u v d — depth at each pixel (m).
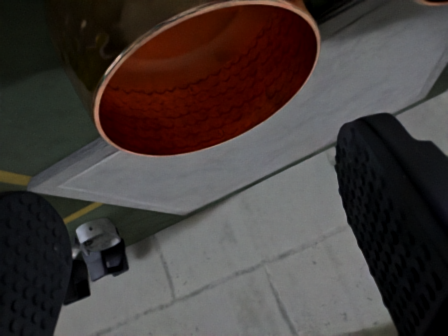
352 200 0.091
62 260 0.103
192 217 0.749
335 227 0.643
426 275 0.056
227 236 0.712
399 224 0.062
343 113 0.462
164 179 0.426
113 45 0.117
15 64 0.199
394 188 0.062
